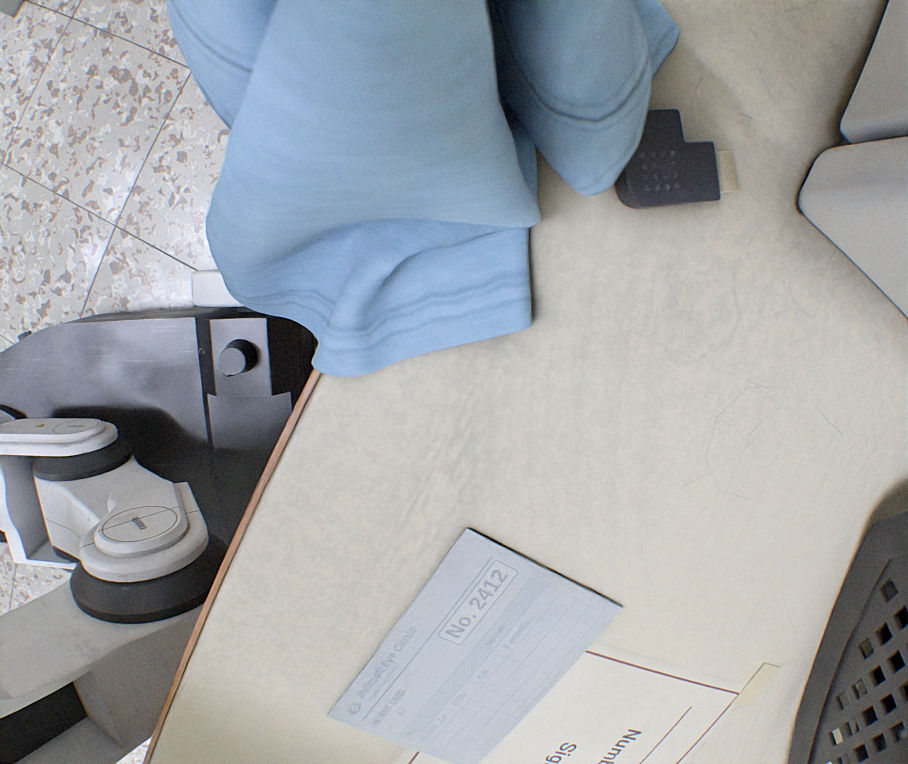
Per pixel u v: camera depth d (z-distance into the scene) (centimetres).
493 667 21.5
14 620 33.3
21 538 62.4
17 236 82.8
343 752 22.5
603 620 21.4
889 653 19.0
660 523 20.8
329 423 18.7
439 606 20.5
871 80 14.6
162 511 43.5
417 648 20.9
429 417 18.9
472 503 19.8
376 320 17.5
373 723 21.8
